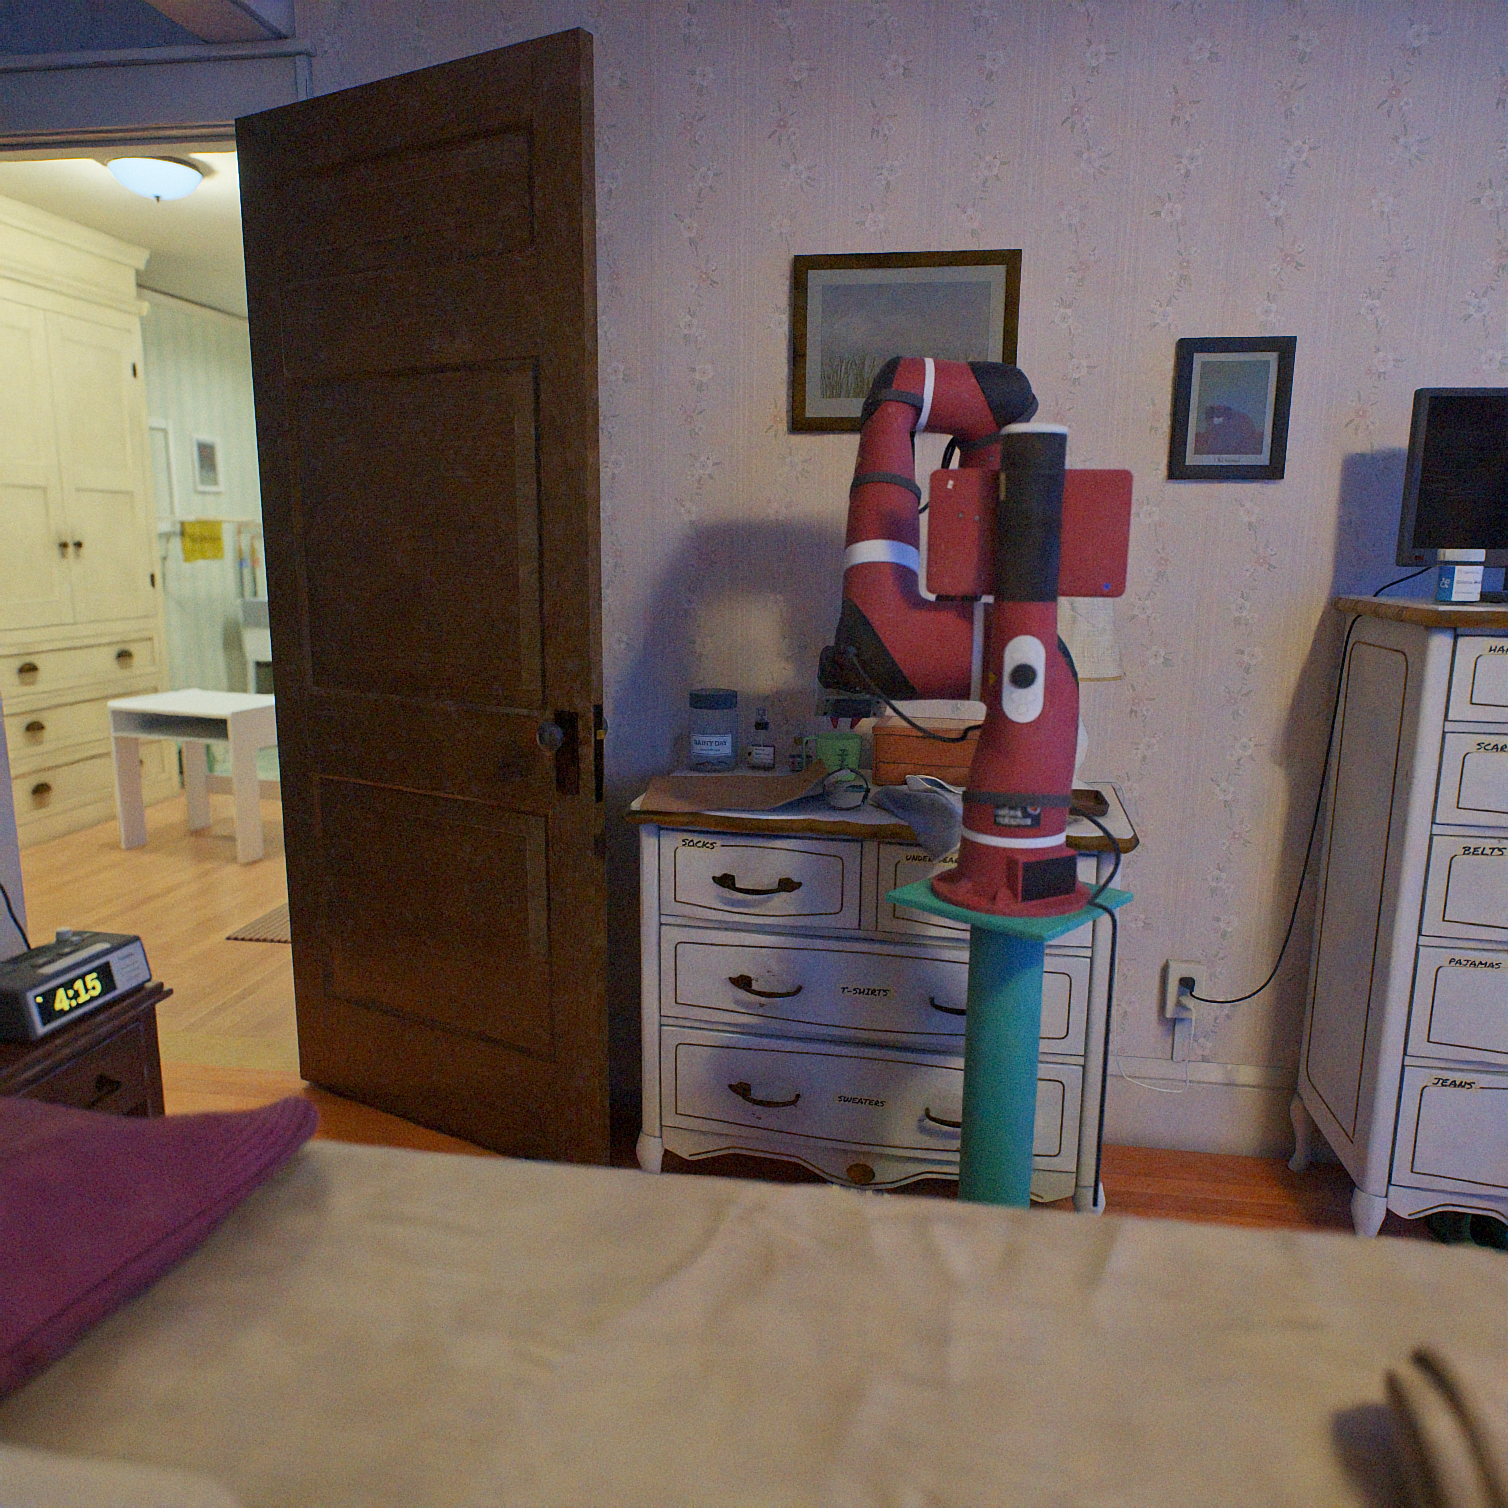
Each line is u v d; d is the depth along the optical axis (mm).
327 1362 785
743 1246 916
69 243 4616
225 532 6527
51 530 4589
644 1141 2090
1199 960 2307
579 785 2063
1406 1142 1895
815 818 1898
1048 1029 1901
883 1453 711
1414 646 1815
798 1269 890
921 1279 879
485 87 1928
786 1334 817
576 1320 829
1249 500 2136
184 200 4280
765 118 2144
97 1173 854
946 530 1493
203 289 5840
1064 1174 1948
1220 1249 919
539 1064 2222
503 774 2151
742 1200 977
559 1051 2190
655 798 1999
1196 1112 2344
